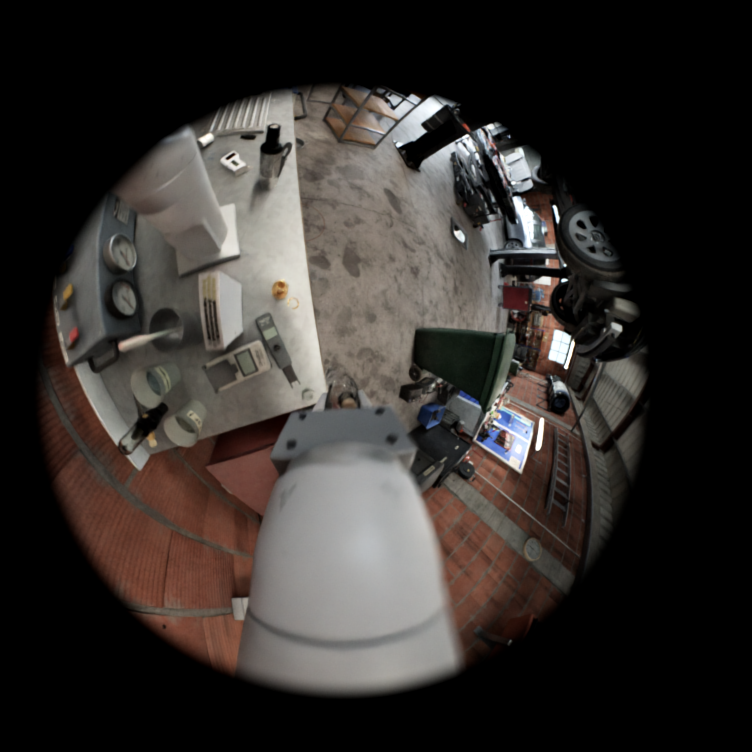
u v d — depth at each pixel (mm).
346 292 1092
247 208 131
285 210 162
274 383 308
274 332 252
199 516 294
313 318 290
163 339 135
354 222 825
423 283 1356
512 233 1484
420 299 1427
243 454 318
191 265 132
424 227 1038
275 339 258
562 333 2277
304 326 289
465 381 1116
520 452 1513
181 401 220
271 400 320
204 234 91
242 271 192
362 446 62
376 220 866
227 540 345
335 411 106
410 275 1251
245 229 154
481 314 2259
